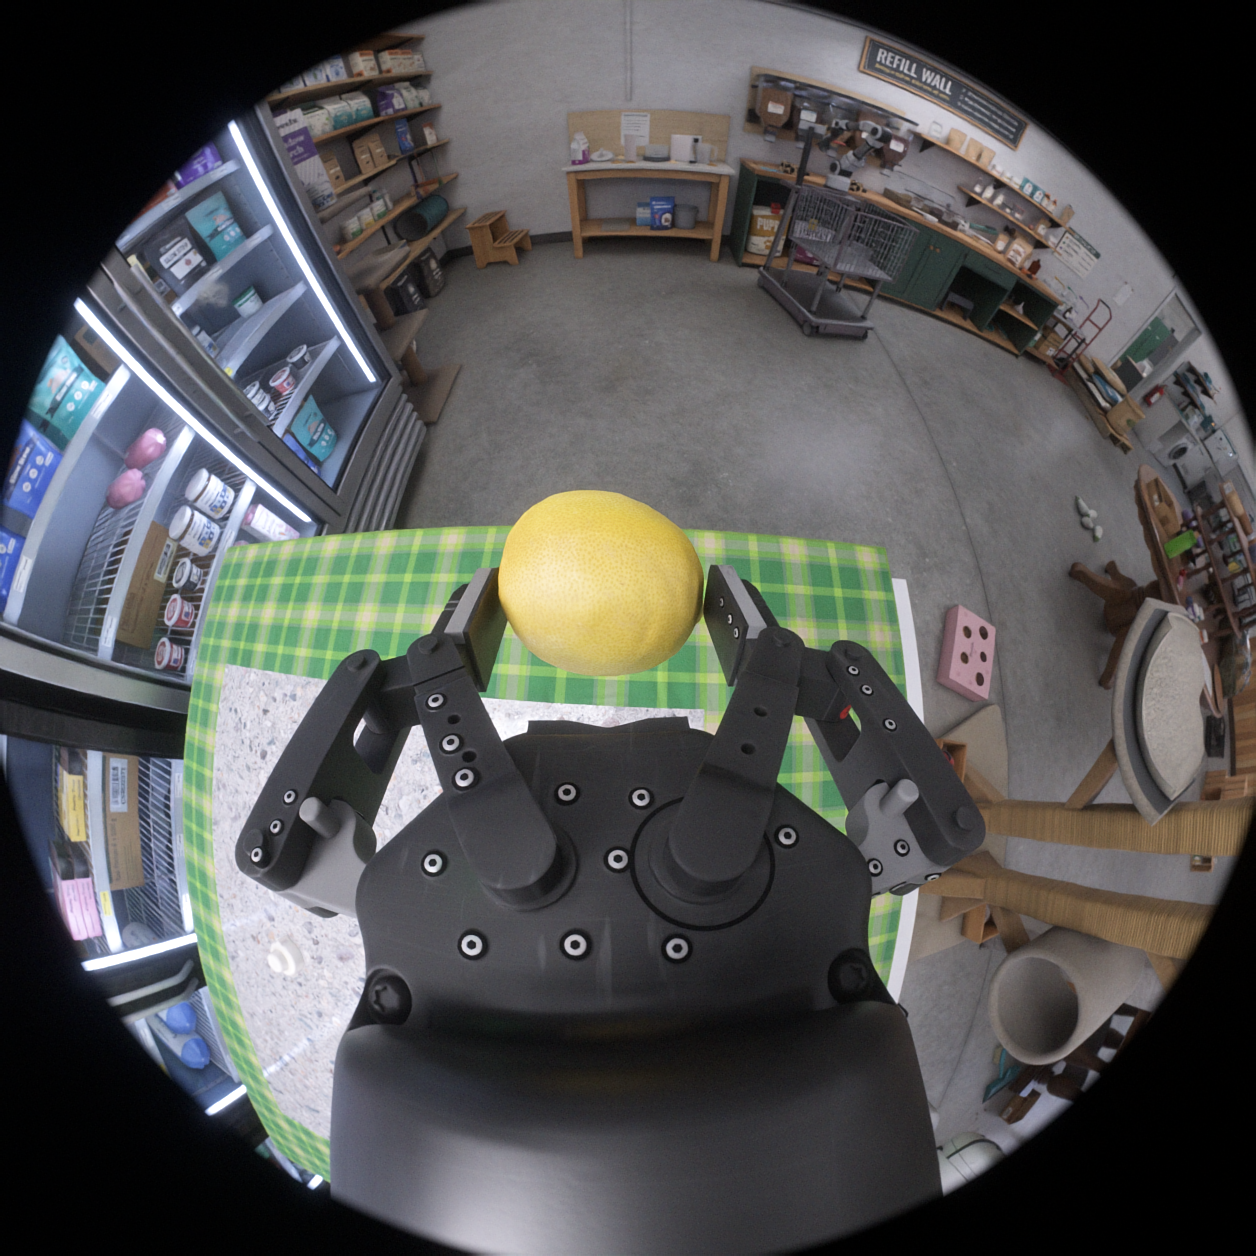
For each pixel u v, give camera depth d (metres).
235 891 0.346
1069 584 1.433
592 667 0.112
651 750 0.066
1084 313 1.507
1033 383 2.056
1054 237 1.015
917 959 0.926
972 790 0.996
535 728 0.070
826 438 1.628
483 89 0.879
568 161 1.622
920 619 1.367
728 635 0.109
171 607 0.535
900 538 1.474
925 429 1.694
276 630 0.479
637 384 1.713
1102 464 1.824
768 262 1.853
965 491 1.575
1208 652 0.527
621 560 0.100
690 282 2.075
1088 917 0.377
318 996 0.308
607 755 0.065
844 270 1.396
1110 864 0.928
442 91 0.804
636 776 0.062
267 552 0.522
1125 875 0.874
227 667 0.459
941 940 0.937
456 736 0.059
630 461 1.565
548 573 0.098
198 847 0.360
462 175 1.593
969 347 2.085
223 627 0.481
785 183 1.260
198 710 0.435
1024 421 1.835
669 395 1.689
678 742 0.068
